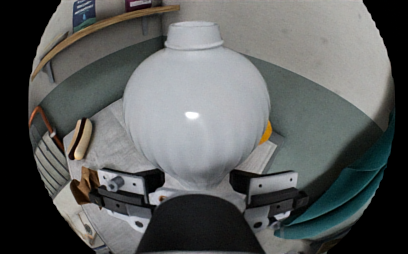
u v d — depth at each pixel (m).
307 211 0.299
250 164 0.301
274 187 0.096
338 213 0.188
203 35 0.104
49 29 0.104
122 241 0.139
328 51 0.205
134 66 0.468
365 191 0.119
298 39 0.238
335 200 0.214
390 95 0.090
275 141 0.351
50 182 0.181
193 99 0.095
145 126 0.098
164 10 0.320
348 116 0.223
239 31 0.316
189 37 0.103
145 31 0.429
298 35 0.233
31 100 0.113
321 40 0.204
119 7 0.308
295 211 0.508
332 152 0.286
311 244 0.492
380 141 0.111
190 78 0.100
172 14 0.415
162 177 0.147
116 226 0.163
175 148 0.097
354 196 0.160
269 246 0.620
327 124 0.273
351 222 0.218
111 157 0.286
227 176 0.279
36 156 0.109
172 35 0.106
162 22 0.465
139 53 0.460
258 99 0.114
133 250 0.130
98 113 0.399
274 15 0.242
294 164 0.398
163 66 0.108
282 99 0.333
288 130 0.362
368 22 0.081
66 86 0.271
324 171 0.325
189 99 0.095
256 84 0.118
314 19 0.191
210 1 0.312
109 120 0.377
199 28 0.100
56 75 0.222
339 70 0.204
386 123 0.119
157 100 0.096
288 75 0.294
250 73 0.121
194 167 0.107
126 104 0.111
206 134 0.095
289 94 0.314
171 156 0.100
